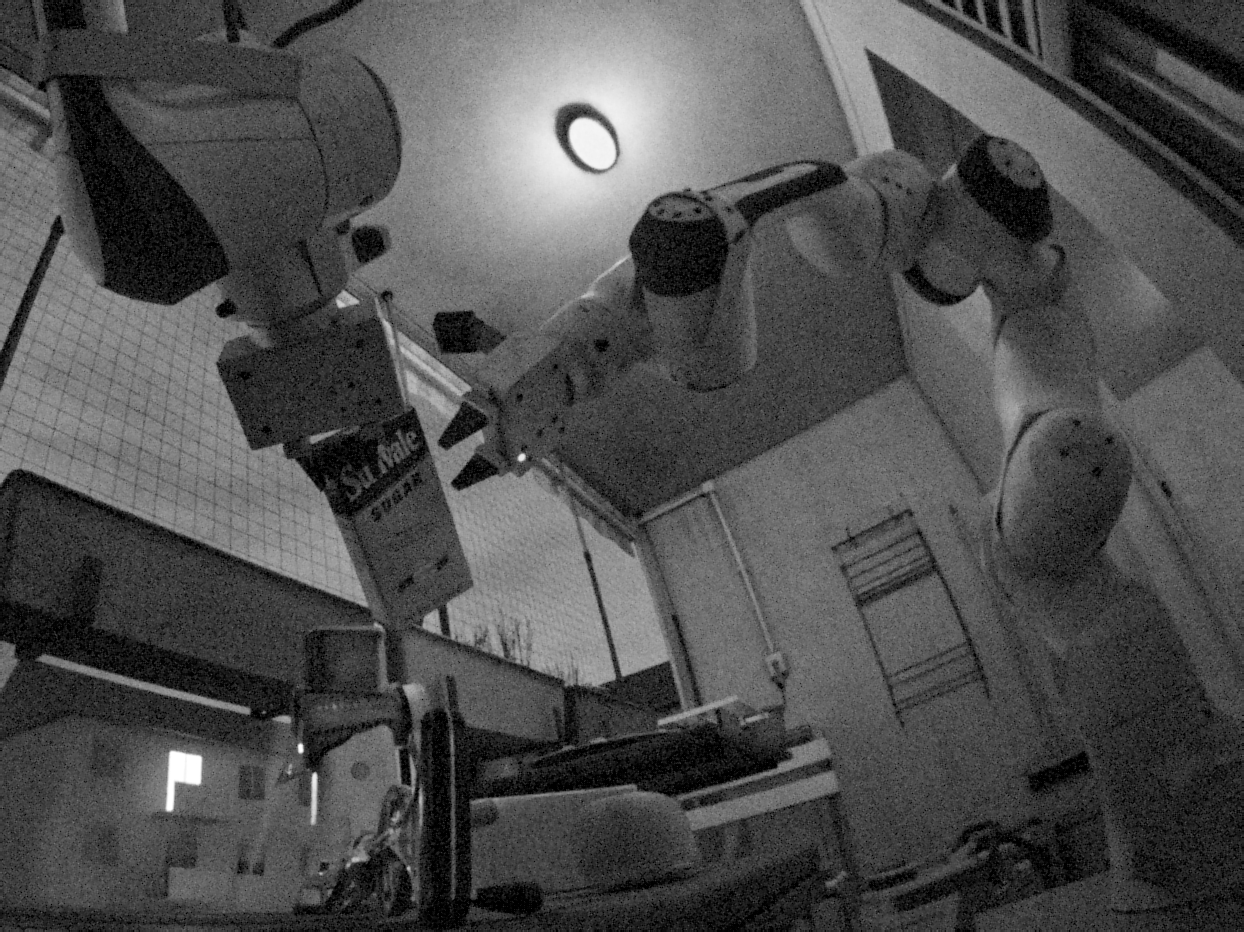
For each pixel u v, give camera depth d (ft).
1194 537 2.340
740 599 8.985
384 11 4.679
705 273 1.381
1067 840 3.531
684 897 0.716
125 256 0.880
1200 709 0.552
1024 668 5.029
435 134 5.620
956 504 6.539
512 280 7.014
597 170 5.780
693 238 1.360
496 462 1.866
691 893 0.742
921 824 5.494
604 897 1.009
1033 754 4.586
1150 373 6.360
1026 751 4.681
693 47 4.577
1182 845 0.475
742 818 4.116
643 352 1.768
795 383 8.098
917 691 6.246
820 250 1.562
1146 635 0.714
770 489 9.169
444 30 4.781
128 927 0.839
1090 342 1.035
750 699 8.249
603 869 1.223
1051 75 1.715
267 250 1.016
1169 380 6.084
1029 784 4.473
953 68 2.521
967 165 1.238
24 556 2.174
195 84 0.816
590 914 0.682
